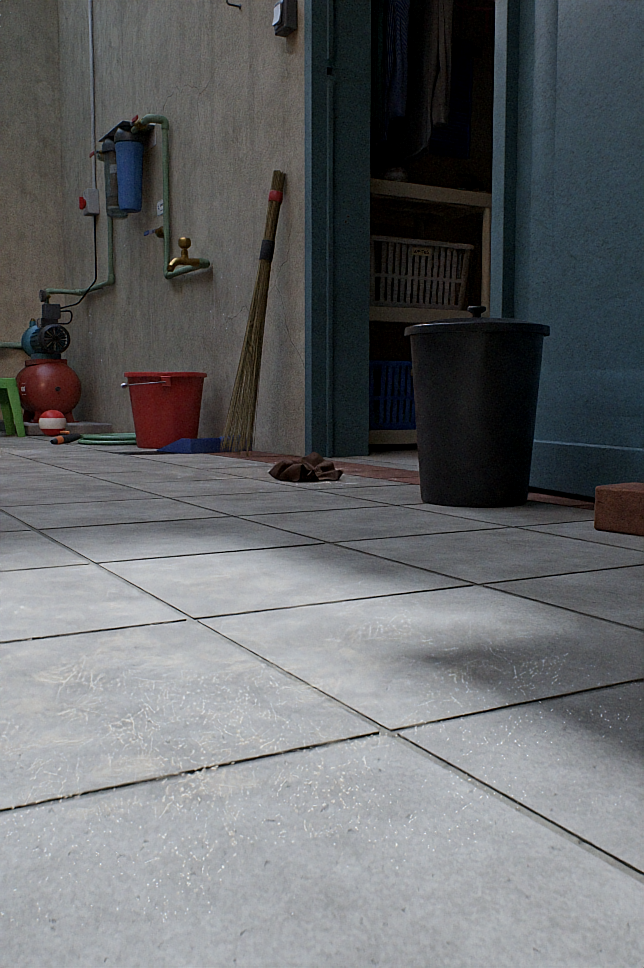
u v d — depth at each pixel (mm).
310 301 2757
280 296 2935
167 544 1172
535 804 428
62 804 428
